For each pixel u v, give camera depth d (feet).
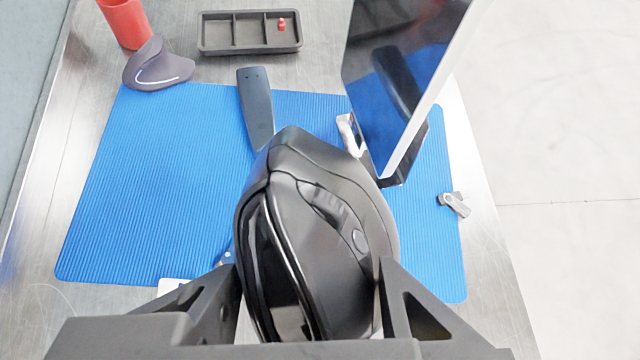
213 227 1.687
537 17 6.883
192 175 1.793
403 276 0.413
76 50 1.963
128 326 0.290
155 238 1.645
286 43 2.223
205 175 1.798
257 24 2.275
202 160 1.833
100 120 1.909
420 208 1.805
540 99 5.998
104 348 0.276
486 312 1.624
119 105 1.940
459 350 0.338
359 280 0.440
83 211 1.675
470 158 1.972
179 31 2.220
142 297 1.547
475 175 1.928
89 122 1.899
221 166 1.826
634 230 5.075
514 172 5.346
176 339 0.280
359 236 0.449
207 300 0.356
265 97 1.935
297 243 0.363
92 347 0.278
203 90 2.022
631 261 4.870
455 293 1.635
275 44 2.213
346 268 0.424
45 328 1.470
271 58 2.179
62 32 1.895
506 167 5.374
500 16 6.819
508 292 1.670
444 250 1.719
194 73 2.088
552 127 5.762
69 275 1.550
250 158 1.858
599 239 4.976
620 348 4.373
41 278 1.551
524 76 6.197
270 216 0.361
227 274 0.414
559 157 5.521
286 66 2.161
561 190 5.271
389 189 1.838
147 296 1.551
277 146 0.412
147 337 0.281
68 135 1.857
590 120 5.880
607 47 6.661
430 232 1.754
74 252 1.593
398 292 0.395
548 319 4.460
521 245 4.856
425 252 1.708
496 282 1.686
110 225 1.656
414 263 1.681
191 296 0.383
